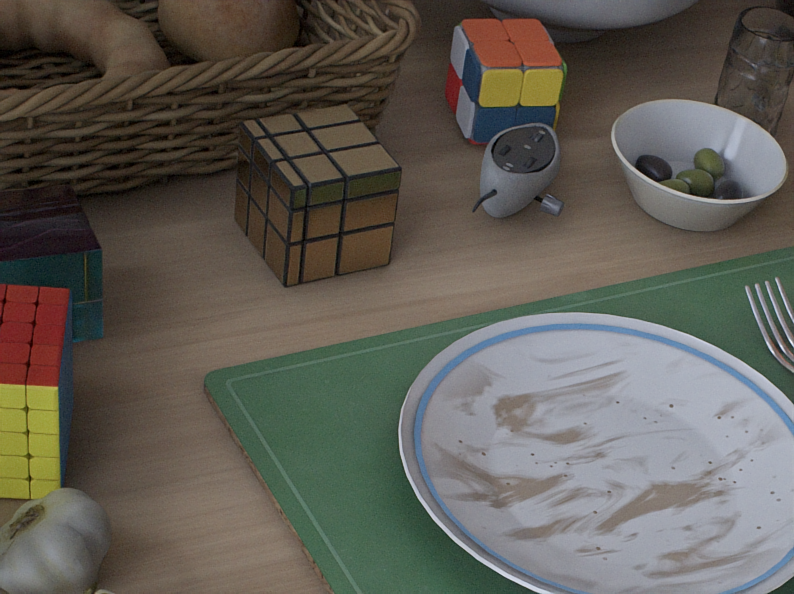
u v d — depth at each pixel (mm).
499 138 933
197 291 845
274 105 889
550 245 923
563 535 760
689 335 850
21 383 689
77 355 798
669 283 909
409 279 881
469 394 803
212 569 724
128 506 740
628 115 966
